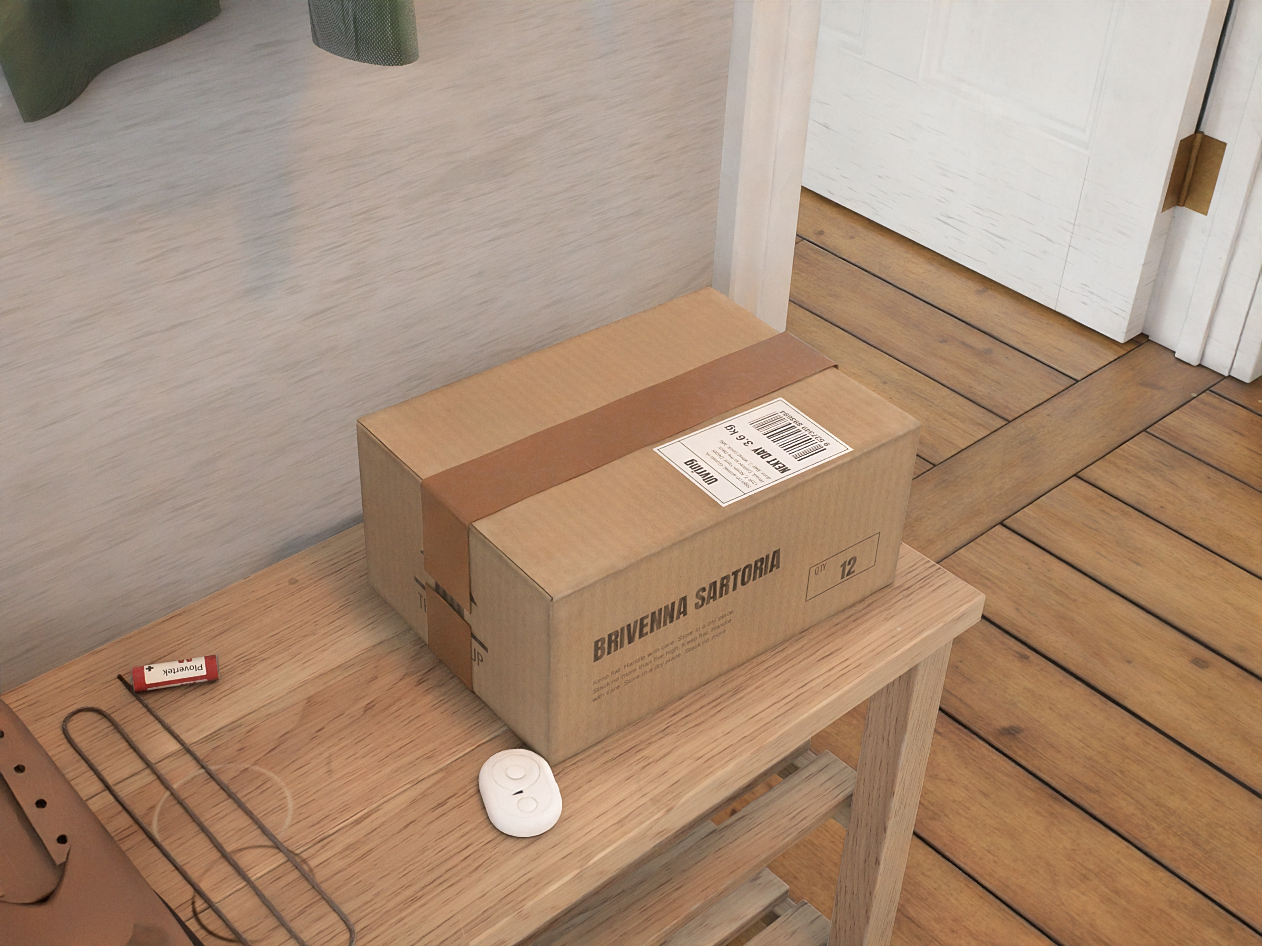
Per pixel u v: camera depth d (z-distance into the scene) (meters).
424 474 0.932
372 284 1.049
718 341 1.060
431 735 0.946
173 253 0.934
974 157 2.250
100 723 0.944
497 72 1.037
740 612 0.971
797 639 1.024
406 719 0.955
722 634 0.971
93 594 1.012
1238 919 1.442
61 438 0.942
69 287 0.899
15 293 0.878
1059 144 2.138
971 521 1.878
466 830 0.890
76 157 0.865
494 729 0.952
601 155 1.138
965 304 2.270
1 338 0.885
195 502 1.033
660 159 1.182
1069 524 1.880
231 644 1.000
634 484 0.932
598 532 0.896
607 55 1.096
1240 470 1.979
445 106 1.021
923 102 2.280
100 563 1.004
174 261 0.937
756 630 0.992
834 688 0.990
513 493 0.919
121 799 0.895
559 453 0.950
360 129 0.984
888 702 1.116
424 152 1.027
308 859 0.870
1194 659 1.705
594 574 0.868
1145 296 2.163
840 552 1.010
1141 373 2.145
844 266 2.343
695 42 1.149
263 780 0.914
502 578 0.887
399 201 1.031
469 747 0.940
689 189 1.220
